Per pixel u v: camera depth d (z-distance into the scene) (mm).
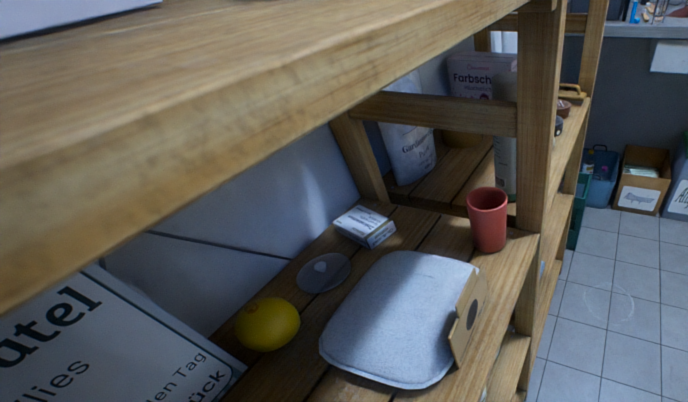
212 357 316
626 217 1723
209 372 316
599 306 1325
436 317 356
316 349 368
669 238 1593
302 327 390
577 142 985
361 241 481
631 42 1594
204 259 380
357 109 454
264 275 458
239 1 140
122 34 92
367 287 394
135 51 74
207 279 388
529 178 429
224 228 393
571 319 1287
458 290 384
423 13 104
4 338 194
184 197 54
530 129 379
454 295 378
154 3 134
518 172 428
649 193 1632
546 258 913
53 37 94
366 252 479
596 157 1897
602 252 1545
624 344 1199
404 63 100
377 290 388
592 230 1662
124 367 251
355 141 493
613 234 1633
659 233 1622
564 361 1163
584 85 865
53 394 218
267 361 360
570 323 1274
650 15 1253
